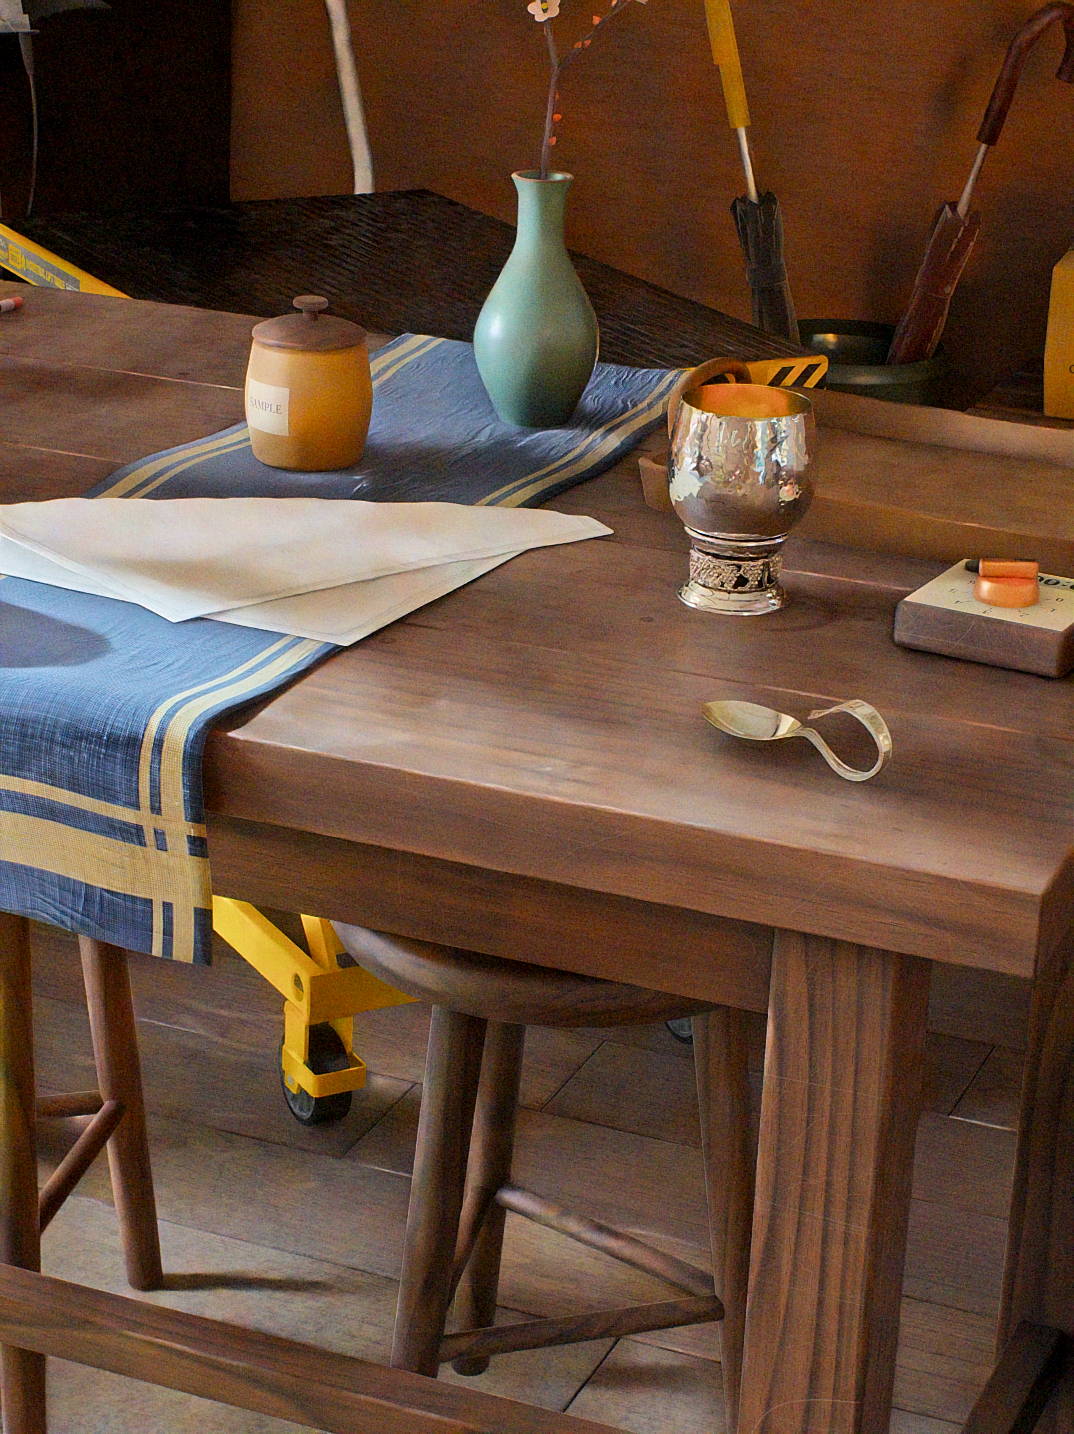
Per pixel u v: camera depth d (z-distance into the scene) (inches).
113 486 70.32
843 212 137.70
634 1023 75.17
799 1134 56.76
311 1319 93.35
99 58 135.56
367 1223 98.75
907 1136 57.69
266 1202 99.72
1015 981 117.36
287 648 60.73
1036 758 57.01
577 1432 75.90
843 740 57.47
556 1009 74.52
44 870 58.39
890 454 74.71
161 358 81.34
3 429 74.51
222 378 79.71
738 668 60.88
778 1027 56.26
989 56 133.15
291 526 67.35
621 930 57.72
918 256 137.00
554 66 75.77
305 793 56.25
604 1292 95.45
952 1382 91.57
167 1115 104.87
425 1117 78.27
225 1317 93.27
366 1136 104.05
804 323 135.70
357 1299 94.50
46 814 57.90
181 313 85.98
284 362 71.17
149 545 66.22
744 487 62.52
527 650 61.37
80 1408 88.50
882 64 135.03
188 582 64.05
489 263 112.10
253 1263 96.21
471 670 60.17
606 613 63.65
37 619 61.80
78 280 108.70
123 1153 92.29
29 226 114.84
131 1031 90.84
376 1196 100.36
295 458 71.89
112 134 137.67
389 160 145.31
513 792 54.60
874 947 55.04
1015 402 126.20
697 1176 102.43
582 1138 104.53
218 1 144.45
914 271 137.28
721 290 140.99
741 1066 80.28
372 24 143.57
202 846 57.00
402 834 55.73
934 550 67.64
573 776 55.27
